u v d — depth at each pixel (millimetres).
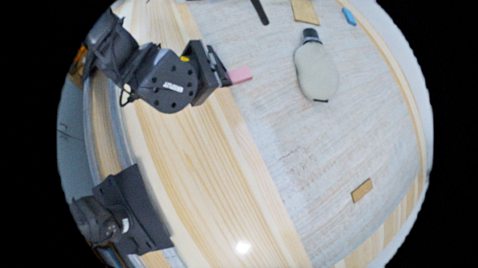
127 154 340
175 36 423
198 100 299
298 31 436
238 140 384
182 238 345
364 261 336
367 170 381
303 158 381
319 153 384
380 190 373
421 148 402
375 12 385
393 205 366
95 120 379
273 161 378
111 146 370
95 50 132
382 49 457
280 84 406
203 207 359
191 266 333
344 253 344
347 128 396
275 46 423
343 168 380
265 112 394
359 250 345
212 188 366
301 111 397
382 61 443
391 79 433
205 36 423
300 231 355
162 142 377
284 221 359
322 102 403
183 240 344
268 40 426
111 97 360
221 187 367
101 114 382
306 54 367
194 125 385
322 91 354
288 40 428
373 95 415
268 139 385
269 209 363
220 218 357
